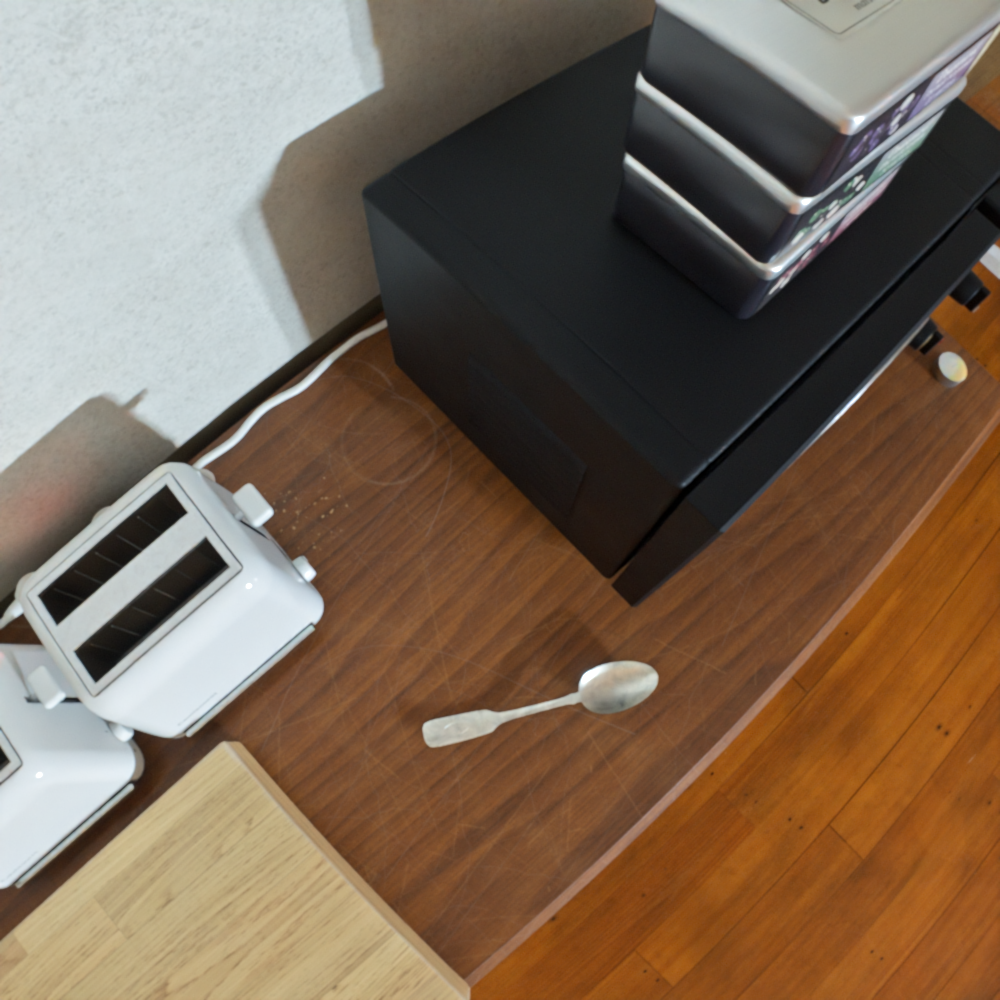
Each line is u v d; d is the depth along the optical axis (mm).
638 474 458
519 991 1389
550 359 448
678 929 1441
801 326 465
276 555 592
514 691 654
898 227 498
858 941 1438
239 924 539
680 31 317
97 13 325
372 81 515
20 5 293
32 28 306
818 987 1405
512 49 594
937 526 1748
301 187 556
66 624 484
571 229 478
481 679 656
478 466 717
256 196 527
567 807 625
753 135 333
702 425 439
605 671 657
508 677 658
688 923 1445
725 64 313
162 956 526
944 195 513
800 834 1511
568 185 490
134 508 513
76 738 518
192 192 477
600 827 621
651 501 470
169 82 392
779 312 467
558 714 650
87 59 342
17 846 500
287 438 717
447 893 597
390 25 479
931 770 1561
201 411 693
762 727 1582
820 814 1525
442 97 586
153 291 523
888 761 1566
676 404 442
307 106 490
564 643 669
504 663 662
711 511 425
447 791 625
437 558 688
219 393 693
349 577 678
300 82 467
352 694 646
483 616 674
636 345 453
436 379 653
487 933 588
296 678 648
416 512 700
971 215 511
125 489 688
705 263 444
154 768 615
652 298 464
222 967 527
